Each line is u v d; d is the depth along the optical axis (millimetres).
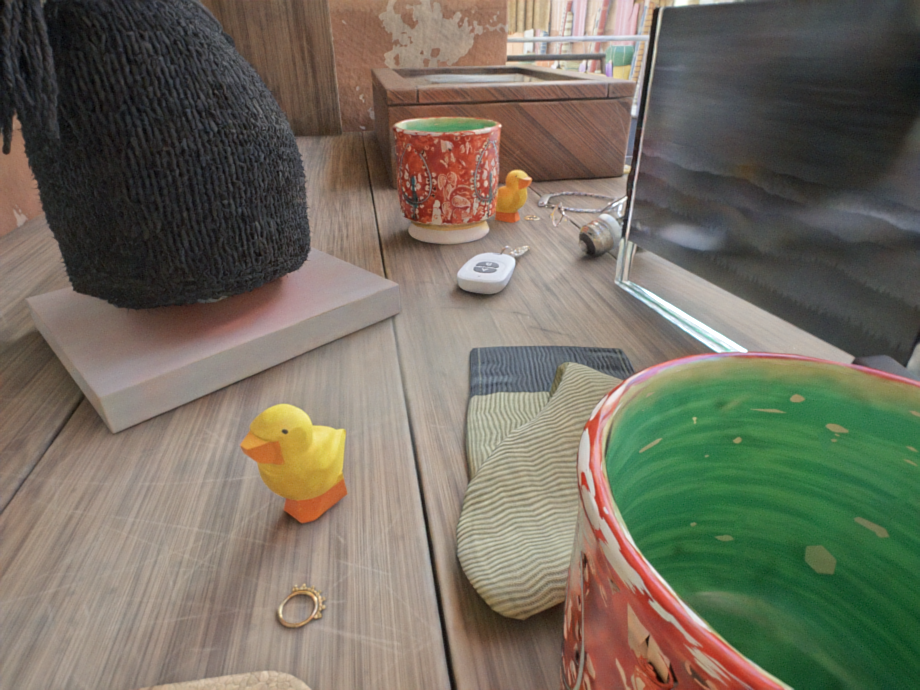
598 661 86
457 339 304
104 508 197
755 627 137
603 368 267
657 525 134
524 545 166
